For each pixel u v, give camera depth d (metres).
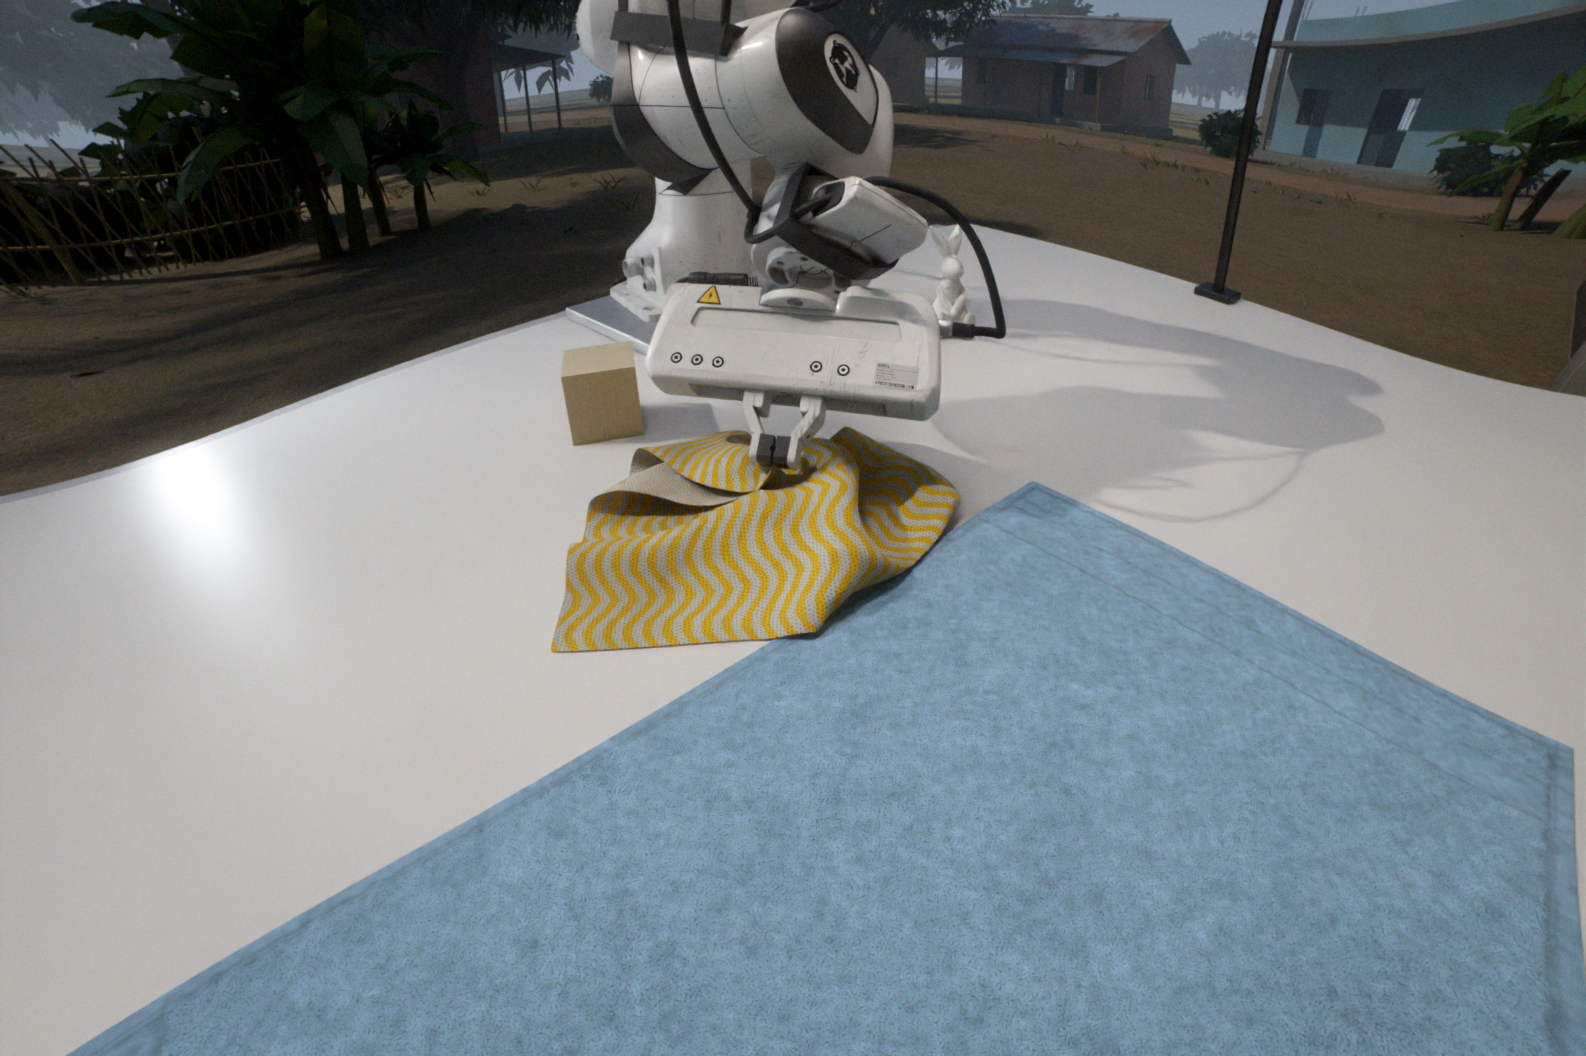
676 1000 0.245
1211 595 0.432
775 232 0.462
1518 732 0.323
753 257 0.506
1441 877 0.262
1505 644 0.382
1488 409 0.694
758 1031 0.235
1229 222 0.933
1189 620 0.414
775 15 0.400
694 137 0.454
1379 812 0.291
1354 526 0.496
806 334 0.480
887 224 0.441
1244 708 0.354
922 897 0.281
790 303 0.480
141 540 0.504
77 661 0.387
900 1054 0.227
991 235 1.264
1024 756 0.339
